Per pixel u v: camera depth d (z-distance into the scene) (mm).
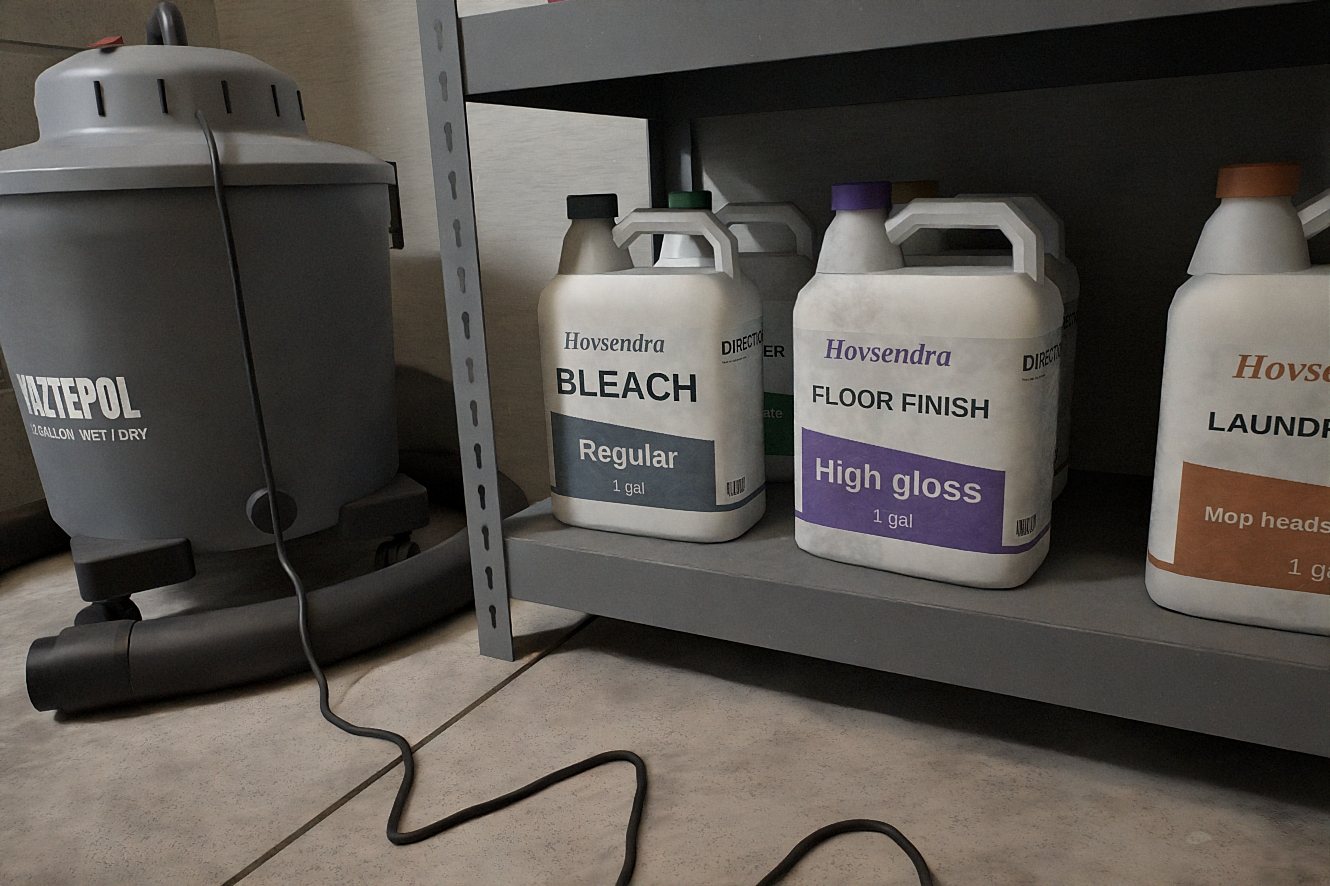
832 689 812
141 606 1048
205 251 873
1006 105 951
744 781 690
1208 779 670
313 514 994
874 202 718
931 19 590
